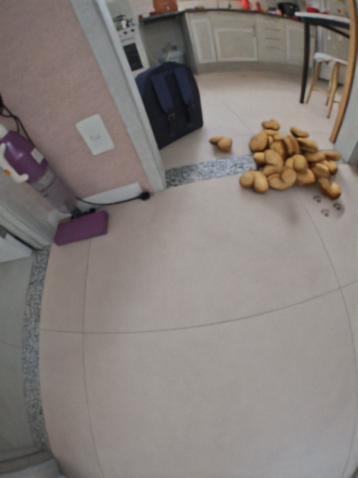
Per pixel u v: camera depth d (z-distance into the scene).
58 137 0.429
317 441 0.172
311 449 0.162
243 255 0.499
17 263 0.704
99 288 0.546
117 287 0.535
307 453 0.158
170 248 0.561
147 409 0.344
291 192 0.564
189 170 0.717
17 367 0.443
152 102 0.629
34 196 0.609
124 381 0.392
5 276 0.687
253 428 0.264
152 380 0.384
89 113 0.390
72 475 0.189
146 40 1.408
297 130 0.668
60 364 0.438
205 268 0.507
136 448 0.278
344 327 0.322
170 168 0.749
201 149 0.776
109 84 0.324
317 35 0.754
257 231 0.525
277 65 1.390
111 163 0.556
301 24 0.696
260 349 0.370
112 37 0.225
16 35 0.113
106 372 0.411
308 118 0.798
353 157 0.519
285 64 1.347
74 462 0.233
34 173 0.413
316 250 0.449
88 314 0.509
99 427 0.321
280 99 0.975
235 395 0.326
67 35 0.182
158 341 0.435
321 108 0.862
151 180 0.634
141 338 0.447
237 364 0.365
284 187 0.548
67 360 0.443
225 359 0.379
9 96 0.257
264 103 0.955
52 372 0.426
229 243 0.527
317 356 0.314
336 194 0.473
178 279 0.508
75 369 0.425
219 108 0.985
